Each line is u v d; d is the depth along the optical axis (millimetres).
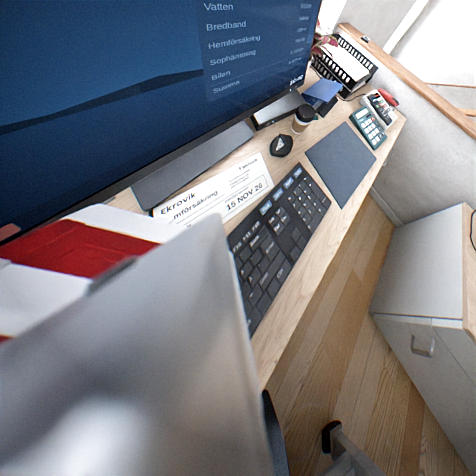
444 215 852
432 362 590
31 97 151
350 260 906
